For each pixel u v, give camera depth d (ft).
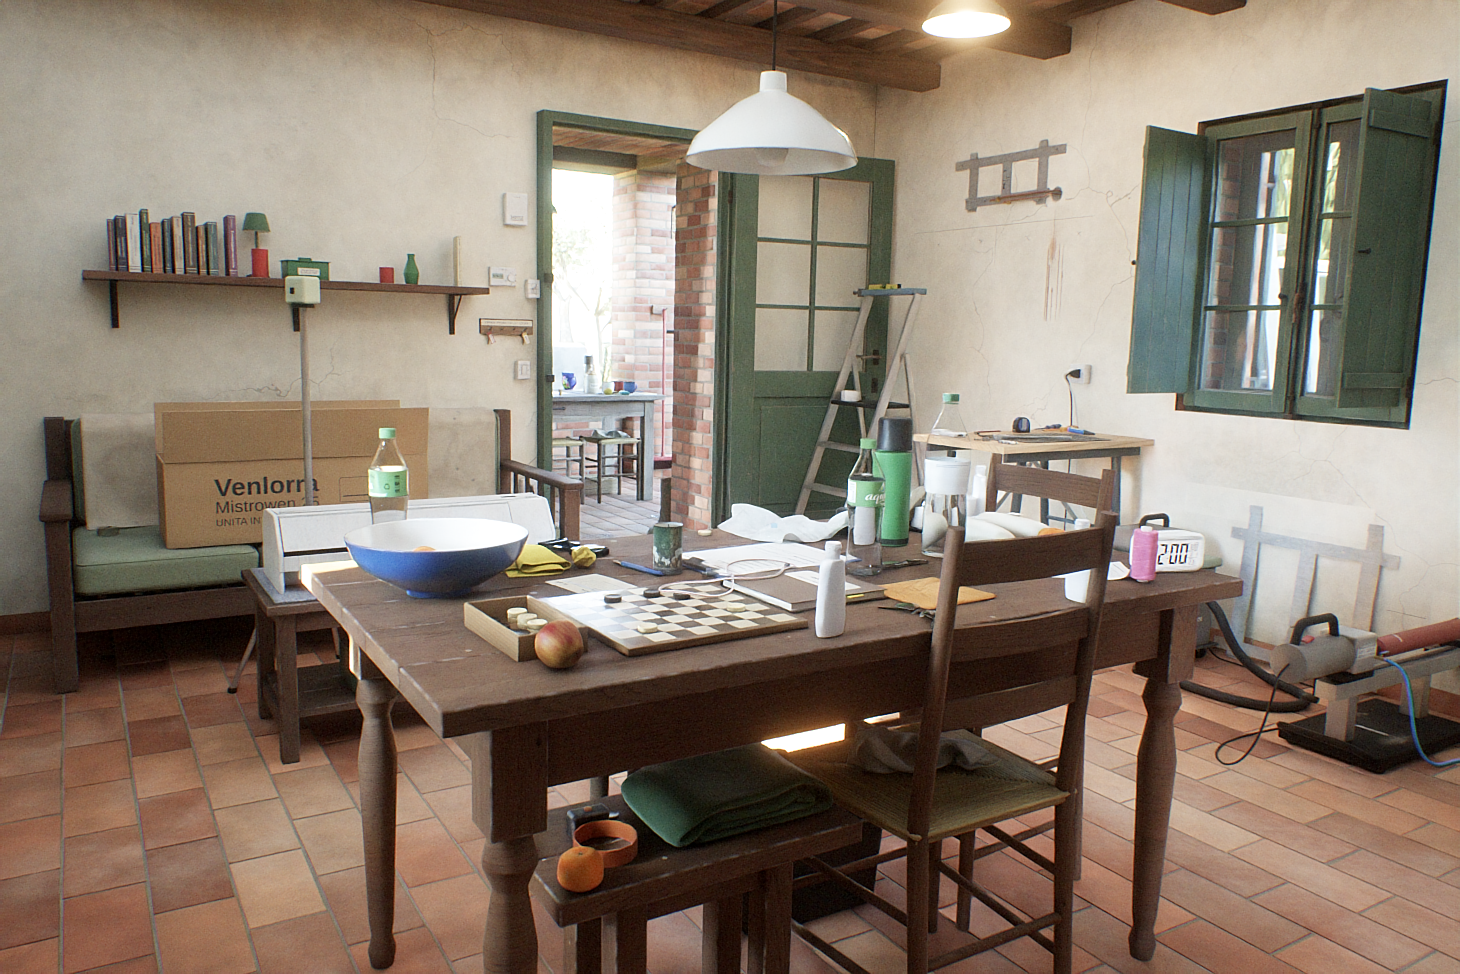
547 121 15.670
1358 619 12.185
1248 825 8.761
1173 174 13.286
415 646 4.725
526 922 4.421
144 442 13.181
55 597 11.026
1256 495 13.289
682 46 15.496
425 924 7.046
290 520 9.690
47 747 9.773
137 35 13.123
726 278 17.608
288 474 12.339
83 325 13.217
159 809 8.587
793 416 18.281
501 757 4.226
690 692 4.497
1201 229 13.799
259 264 13.539
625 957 4.909
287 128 14.132
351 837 8.194
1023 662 5.878
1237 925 7.247
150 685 11.503
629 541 7.199
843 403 17.855
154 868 7.662
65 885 7.405
